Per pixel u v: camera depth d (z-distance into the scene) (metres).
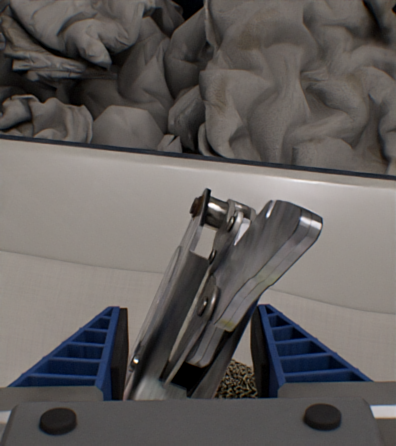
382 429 0.160
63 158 0.465
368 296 0.453
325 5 1.020
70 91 1.174
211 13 1.028
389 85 0.977
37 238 0.452
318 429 0.140
